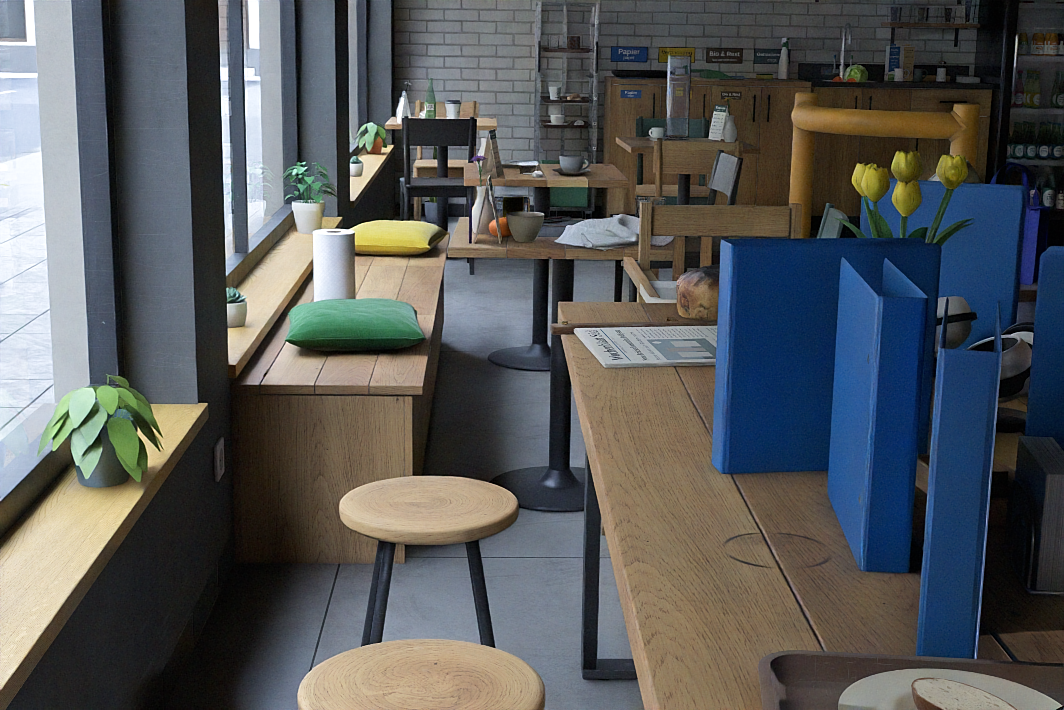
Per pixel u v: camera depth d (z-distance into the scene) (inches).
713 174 240.30
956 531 53.27
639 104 378.34
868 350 63.57
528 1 393.44
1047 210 318.66
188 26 123.72
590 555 120.91
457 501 110.20
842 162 384.13
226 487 143.77
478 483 114.14
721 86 378.02
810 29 397.00
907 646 56.68
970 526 53.10
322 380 146.90
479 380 224.55
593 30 392.22
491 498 110.76
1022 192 102.92
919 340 62.03
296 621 134.74
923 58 399.50
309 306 163.52
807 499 73.86
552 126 381.14
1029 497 62.76
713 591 61.77
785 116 380.06
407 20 393.58
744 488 75.44
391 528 104.32
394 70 395.95
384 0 378.79
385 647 84.37
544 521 162.42
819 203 386.17
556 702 119.65
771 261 75.61
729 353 76.35
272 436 146.06
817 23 396.83
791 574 63.85
